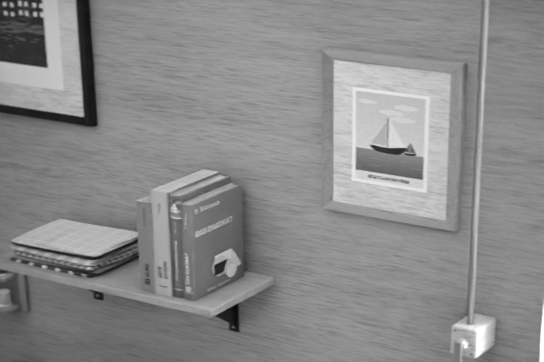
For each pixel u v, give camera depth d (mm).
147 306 3199
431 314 2806
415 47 2614
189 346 3176
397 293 2830
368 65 2661
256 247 2976
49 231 3096
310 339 2988
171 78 2933
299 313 2979
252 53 2806
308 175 2841
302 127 2807
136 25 2932
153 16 2901
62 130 3143
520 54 2510
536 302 2672
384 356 2903
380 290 2849
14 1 3062
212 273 2878
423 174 2684
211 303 2838
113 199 3137
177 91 2937
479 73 2493
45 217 3267
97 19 2980
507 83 2543
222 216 2863
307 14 2709
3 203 3322
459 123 2600
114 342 3295
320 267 2907
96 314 3293
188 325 3155
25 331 3440
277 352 3048
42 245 3021
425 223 2714
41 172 3222
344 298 2903
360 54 2655
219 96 2886
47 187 3229
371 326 2893
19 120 3200
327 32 2700
